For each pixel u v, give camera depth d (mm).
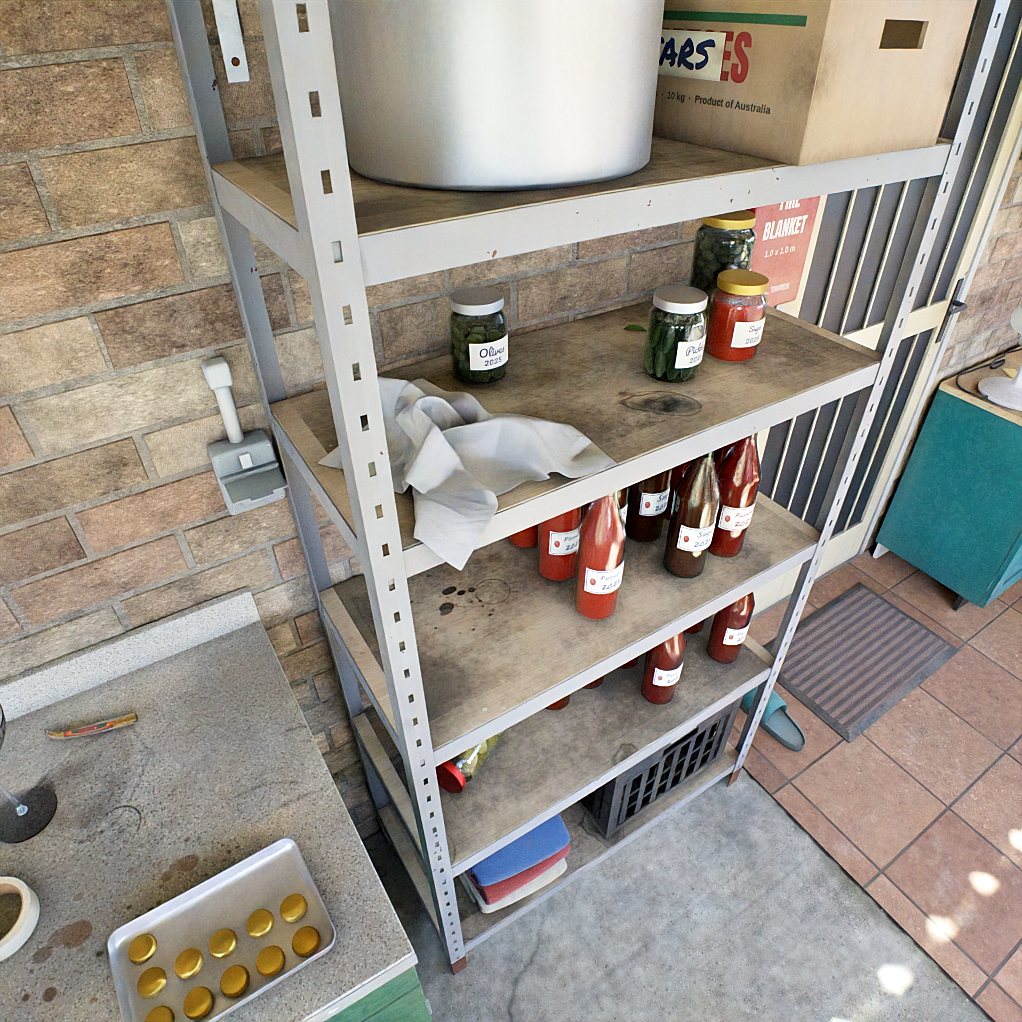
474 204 573
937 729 1956
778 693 2076
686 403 939
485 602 1166
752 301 995
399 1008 871
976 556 2198
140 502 934
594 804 1587
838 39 635
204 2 676
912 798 1788
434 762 950
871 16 644
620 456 836
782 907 1579
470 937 1437
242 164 743
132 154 717
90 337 791
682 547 1161
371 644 1094
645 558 1249
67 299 755
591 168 613
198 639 1088
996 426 2004
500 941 1535
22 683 956
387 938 747
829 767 1871
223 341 880
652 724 1403
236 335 885
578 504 819
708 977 1465
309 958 711
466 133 575
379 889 791
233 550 1058
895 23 802
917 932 1519
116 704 1001
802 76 658
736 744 1939
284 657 1242
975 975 1439
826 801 1791
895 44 812
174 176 750
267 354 917
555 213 586
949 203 1659
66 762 922
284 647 1226
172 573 1021
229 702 1005
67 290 751
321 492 804
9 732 960
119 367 826
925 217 936
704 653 1550
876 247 1585
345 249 502
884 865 1649
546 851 1425
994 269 1959
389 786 1300
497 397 958
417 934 1548
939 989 1421
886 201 1511
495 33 526
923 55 720
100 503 907
